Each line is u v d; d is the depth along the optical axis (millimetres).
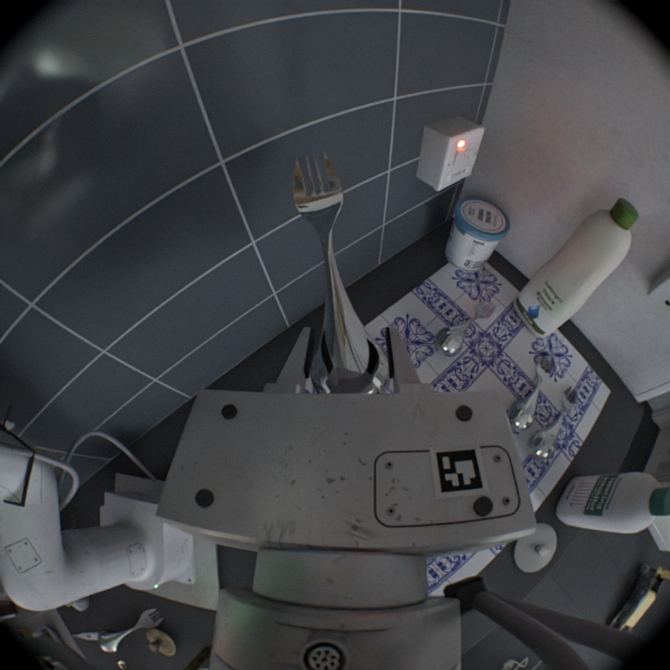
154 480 364
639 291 298
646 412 1159
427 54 215
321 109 219
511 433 84
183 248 245
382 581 57
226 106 168
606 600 706
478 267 503
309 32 148
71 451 246
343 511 73
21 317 157
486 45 231
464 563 311
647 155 180
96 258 186
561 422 356
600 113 203
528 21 178
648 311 295
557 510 317
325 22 145
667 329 270
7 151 78
